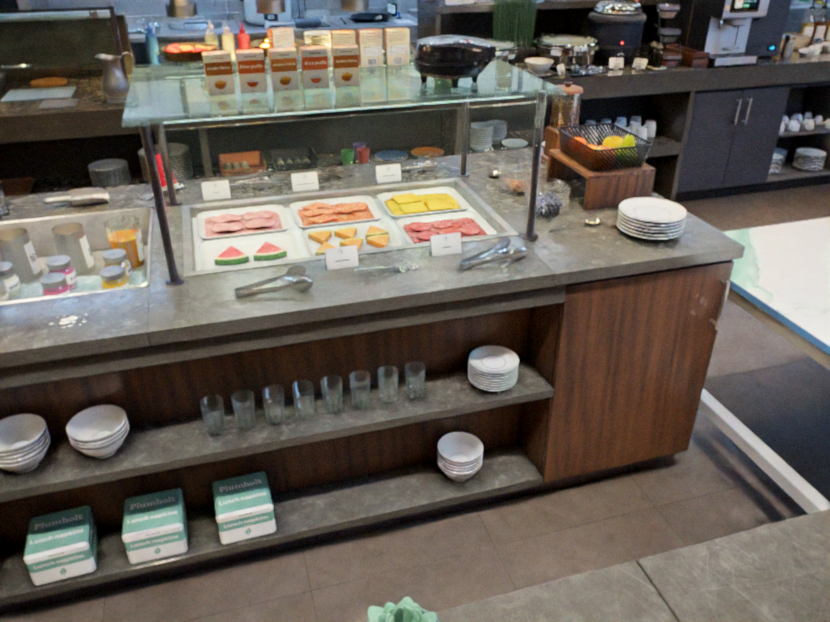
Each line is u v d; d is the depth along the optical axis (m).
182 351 1.778
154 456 1.943
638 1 4.708
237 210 2.425
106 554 2.116
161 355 1.766
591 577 0.803
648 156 4.608
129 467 1.905
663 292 2.158
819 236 2.673
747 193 5.125
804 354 3.296
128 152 4.087
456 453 2.400
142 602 2.124
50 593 2.027
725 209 4.860
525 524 2.392
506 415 2.472
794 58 4.726
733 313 3.625
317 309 1.809
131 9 6.184
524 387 2.221
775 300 2.241
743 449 2.444
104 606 2.111
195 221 2.384
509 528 2.376
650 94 4.870
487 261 2.007
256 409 2.123
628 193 2.399
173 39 5.672
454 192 2.576
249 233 2.249
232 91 1.886
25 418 1.917
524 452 2.511
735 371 3.175
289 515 2.252
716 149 4.763
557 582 0.797
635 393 2.338
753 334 3.448
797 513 2.436
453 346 2.258
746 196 5.076
